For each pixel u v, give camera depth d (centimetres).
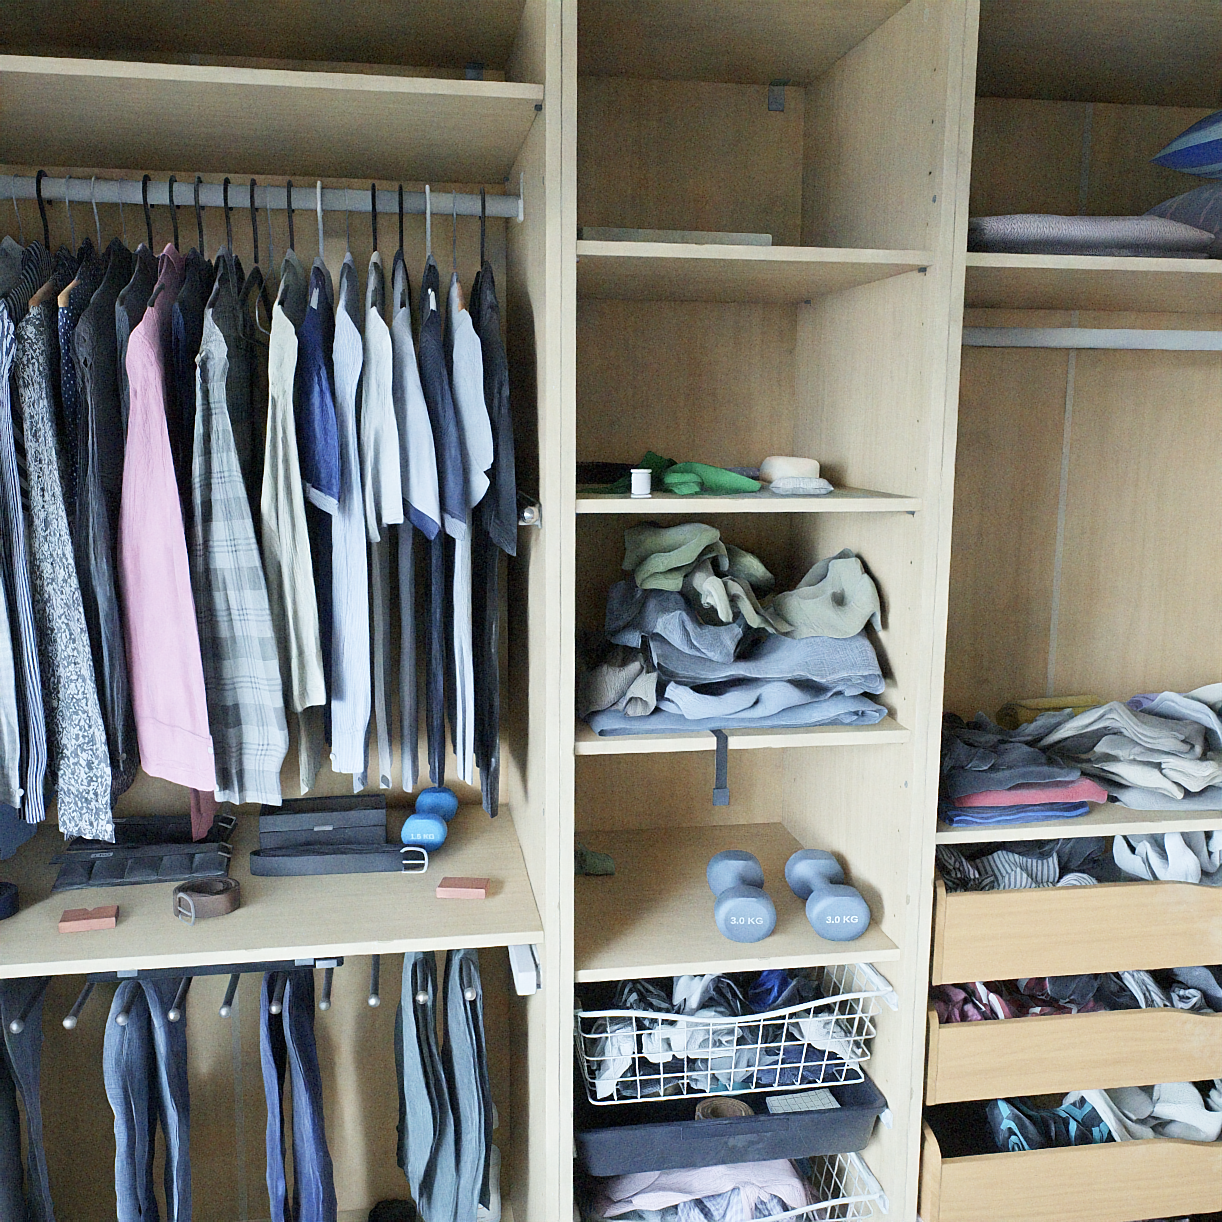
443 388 152.6
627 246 150.8
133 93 145.4
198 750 150.6
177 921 165.2
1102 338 191.0
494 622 168.0
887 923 177.1
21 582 146.1
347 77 142.5
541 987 167.2
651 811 221.7
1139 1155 181.0
